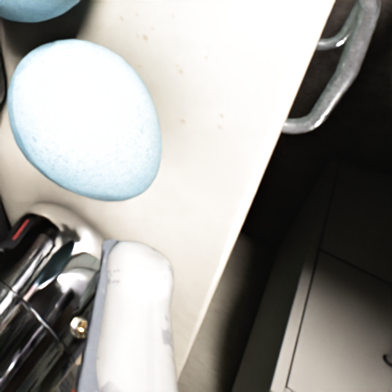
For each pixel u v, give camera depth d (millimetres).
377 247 879
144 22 144
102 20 157
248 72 128
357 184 1020
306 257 871
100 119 124
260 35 118
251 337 1192
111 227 262
